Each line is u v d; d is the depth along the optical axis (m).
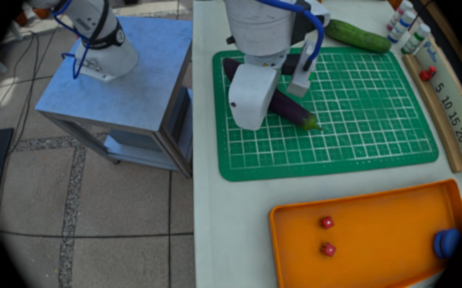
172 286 0.923
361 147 0.391
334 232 0.334
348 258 0.317
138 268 0.951
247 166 0.377
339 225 0.338
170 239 1.005
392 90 0.445
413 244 0.322
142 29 0.765
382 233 0.331
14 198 1.062
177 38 0.743
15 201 1.055
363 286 0.300
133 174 1.130
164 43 0.734
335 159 0.382
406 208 0.346
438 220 0.335
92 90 0.656
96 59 0.611
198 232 0.337
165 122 0.647
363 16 0.551
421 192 0.357
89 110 0.627
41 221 1.020
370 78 0.457
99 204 1.065
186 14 1.639
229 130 0.405
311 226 0.338
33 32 1.613
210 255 0.324
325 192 0.362
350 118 0.416
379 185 0.366
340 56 0.481
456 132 0.383
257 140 0.397
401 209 0.346
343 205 0.351
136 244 0.993
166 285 0.925
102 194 1.085
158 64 0.695
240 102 0.294
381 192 0.327
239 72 0.305
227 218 0.346
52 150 1.181
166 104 0.634
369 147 0.391
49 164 1.147
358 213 0.345
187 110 1.112
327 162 0.380
